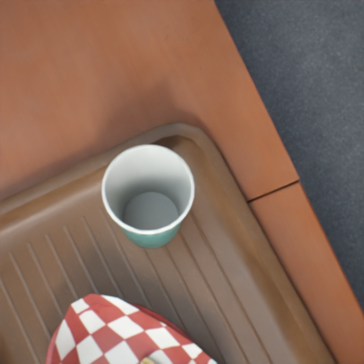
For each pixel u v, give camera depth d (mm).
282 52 1781
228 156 953
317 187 1700
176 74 980
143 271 913
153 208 925
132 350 883
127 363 880
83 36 992
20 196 914
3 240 920
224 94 974
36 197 914
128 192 907
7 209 910
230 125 964
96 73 979
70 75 978
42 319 896
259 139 959
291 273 917
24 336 891
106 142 956
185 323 898
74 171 923
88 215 929
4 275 909
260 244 903
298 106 1748
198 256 918
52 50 987
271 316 899
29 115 964
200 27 997
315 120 1740
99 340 884
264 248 902
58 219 927
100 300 848
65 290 906
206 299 905
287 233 929
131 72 980
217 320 899
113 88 974
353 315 905
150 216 922
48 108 967
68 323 844
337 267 919
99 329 875
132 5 1004
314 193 1696
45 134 958
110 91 973
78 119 963
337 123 1738
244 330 896
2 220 913
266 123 965
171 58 986
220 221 928
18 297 903
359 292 1642
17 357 885
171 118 965
